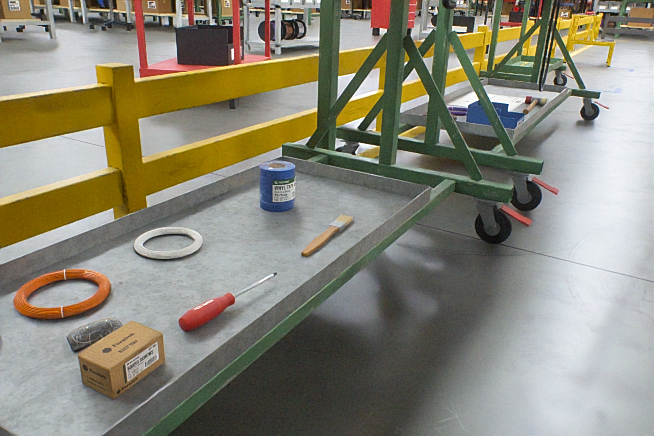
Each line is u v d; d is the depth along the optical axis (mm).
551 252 1452
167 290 875
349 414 866
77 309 795
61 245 947
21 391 648
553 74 4974
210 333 770
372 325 1101
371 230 1126
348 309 1153
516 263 1384
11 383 660
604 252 1465
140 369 669
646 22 9504
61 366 692
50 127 1123
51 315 780
